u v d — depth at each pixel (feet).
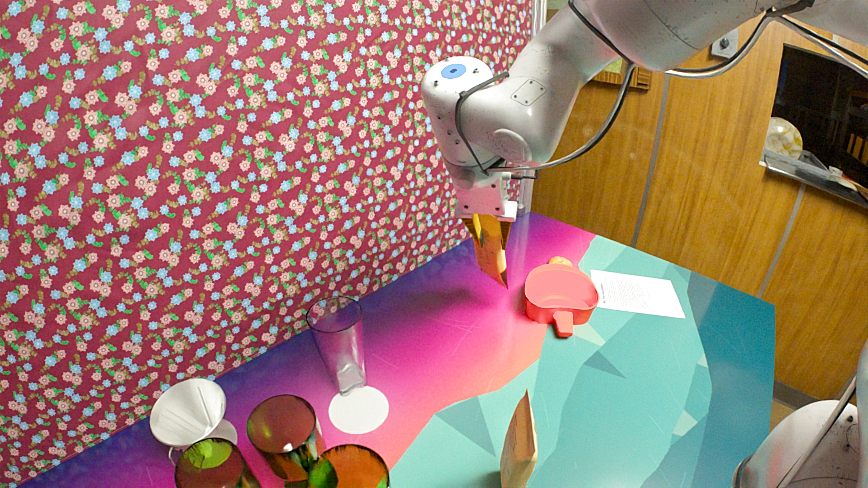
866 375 0.325
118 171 1.206
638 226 4.872
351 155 2.099
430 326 2.329
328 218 2.136
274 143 1.722
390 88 2.122
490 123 1.054
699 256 4.373
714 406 1.644
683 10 0.521
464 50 2.449
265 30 1.459
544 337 2.224
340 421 1.704
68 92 0.940
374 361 2.066
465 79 1.103
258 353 2.057
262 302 1.976
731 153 3.642
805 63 7.375
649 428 1.594
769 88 3.031
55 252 1.075
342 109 1.940
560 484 1.395
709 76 0.814
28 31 0.720
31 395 1.054
